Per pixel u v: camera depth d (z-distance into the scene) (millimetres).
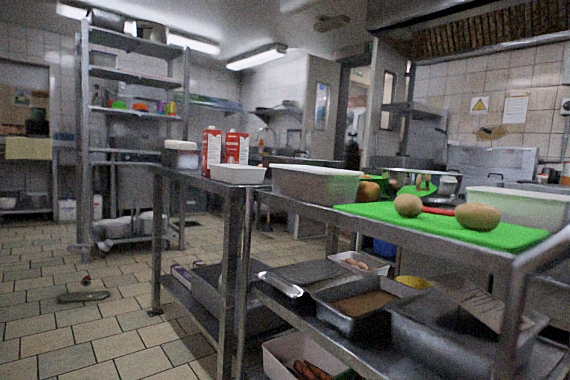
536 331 723
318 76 3590
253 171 1195
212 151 1321
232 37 3700
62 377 1363
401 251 2478
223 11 3003
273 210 4223
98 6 3099
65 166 4195
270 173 1499
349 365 758
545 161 2292
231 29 3449
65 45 4074
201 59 4756
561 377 752
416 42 2873
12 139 3355
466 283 865
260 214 4062
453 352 676
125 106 2702
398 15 2292
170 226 3298
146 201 4269
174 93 4558
